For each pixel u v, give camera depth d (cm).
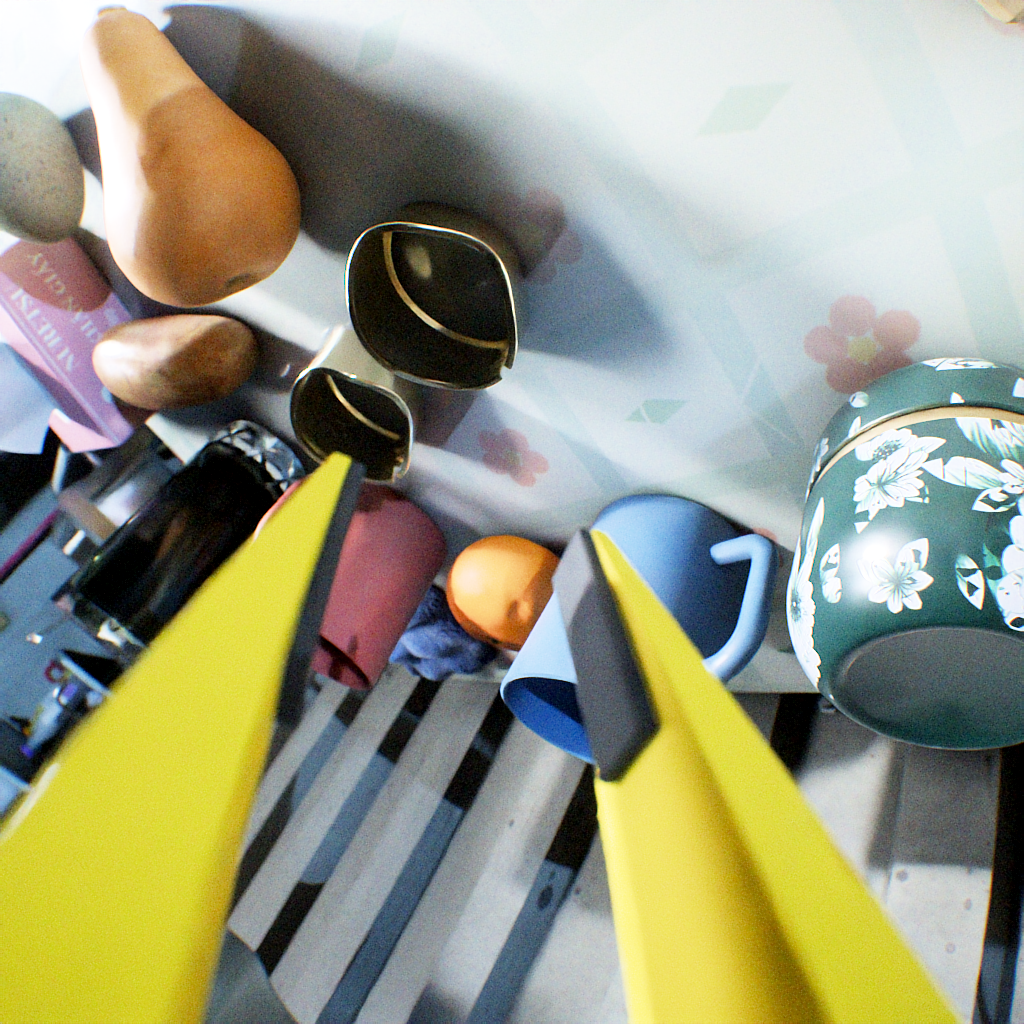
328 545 5.3
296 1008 36.3
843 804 28.2
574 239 17.5
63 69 19.9
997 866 19.7
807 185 13.3
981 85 9.6
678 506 23.1
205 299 19.0
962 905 19.3
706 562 21.6
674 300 17.6
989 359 13.9
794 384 17.7
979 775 22.7
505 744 48.9
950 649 10.7
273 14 15.3
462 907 38.5
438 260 20.4
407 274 21.4
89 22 17.6
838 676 12.9
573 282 18.7
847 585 11.8
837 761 30.2
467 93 15.3
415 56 15.0
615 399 21.6
